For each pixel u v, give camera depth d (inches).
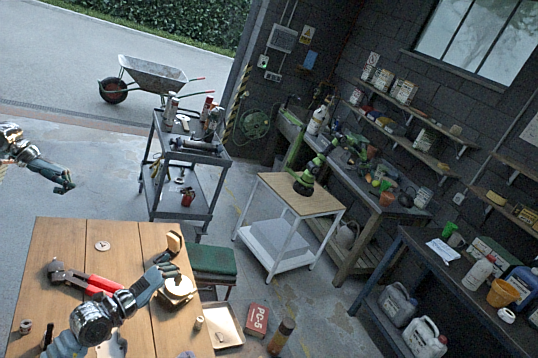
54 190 35.87
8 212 98.53
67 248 55.21
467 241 105.98
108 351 43.71
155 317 50.30
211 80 299.72
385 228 135.84
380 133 143.61
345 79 166.76
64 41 250.33
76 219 61.26
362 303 107.74
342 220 144.66
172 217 104.95
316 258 121.42
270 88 170.06
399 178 131.60
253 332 66.59
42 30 254.34
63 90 179.93
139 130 170.92
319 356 93.93
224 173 103.78
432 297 115.42
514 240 96.32
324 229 133.41
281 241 115.91
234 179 162.61
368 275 134.41
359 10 161.18
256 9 155.68
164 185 116.33
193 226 122.66
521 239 94.87
